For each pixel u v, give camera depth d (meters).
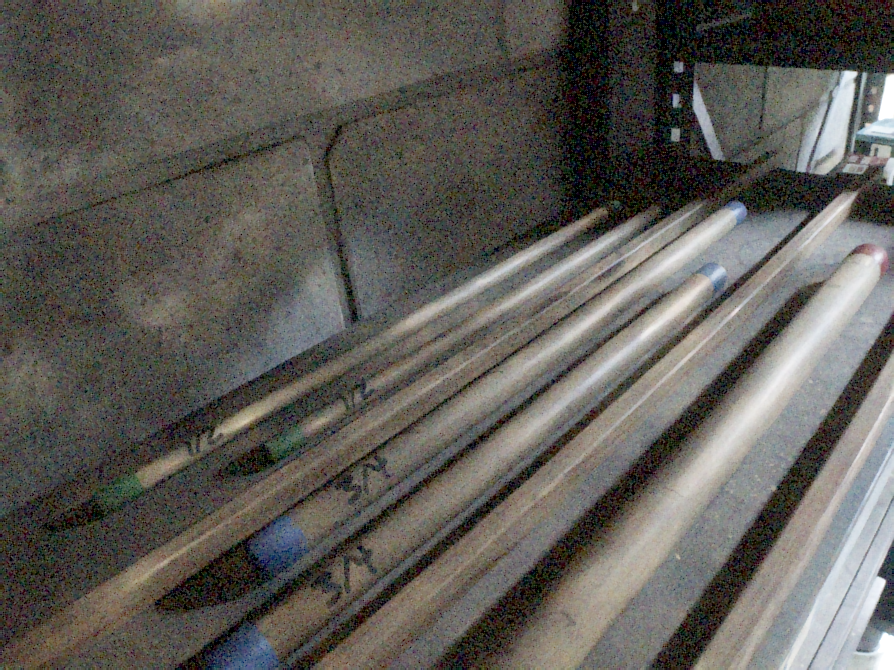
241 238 0.434
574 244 0.539
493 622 0.248
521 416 0.323
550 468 0.294
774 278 0.427
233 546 0.293
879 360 0.360
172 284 0.409
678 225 0.521
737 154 0.981
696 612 0.241
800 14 0.674
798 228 0.521
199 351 0.436
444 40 0.508
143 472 0.329
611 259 0.470
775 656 0.222
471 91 0.545
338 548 0.289
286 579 0.277
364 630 0.233
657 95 0.760
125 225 0.378
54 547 0.306
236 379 0.463
